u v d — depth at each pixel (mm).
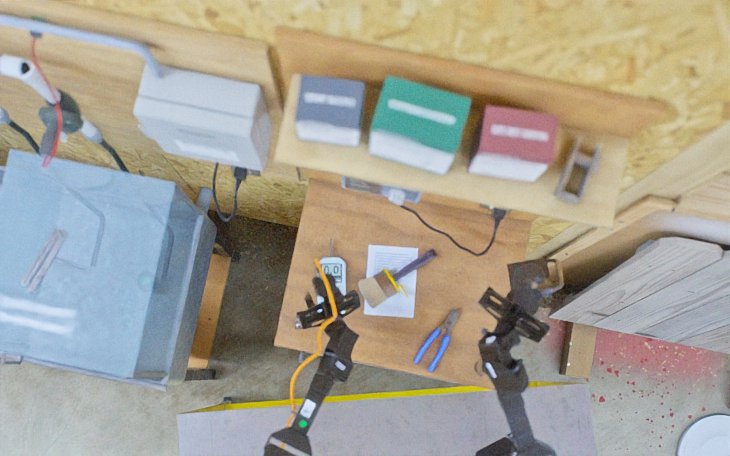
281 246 2924
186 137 1476
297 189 2274
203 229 2153
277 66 1348
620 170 1295
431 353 1992
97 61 1453
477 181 1296
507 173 1263
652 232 1911
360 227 2013
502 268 2003
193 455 2062
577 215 1291
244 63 1310
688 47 995
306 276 2006
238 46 1249
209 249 2285
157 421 2889
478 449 2057
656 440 2870
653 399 2879
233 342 2904
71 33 1271
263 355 2900
